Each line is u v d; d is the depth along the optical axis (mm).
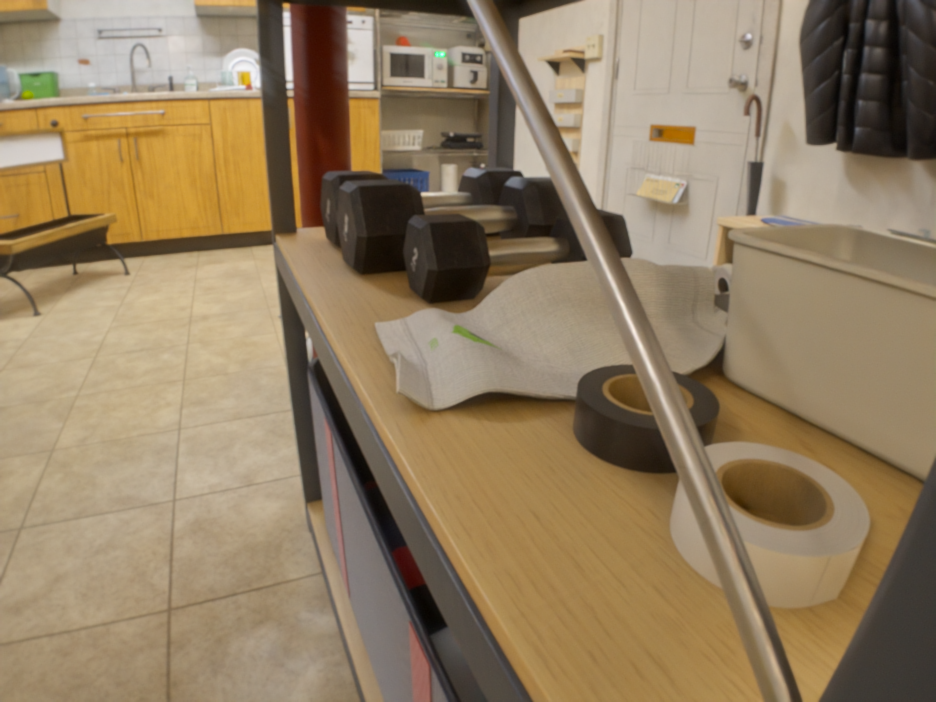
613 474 262
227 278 2617
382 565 474
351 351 394
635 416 264
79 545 927
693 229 2384
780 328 311
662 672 161
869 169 1623
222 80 3337
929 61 1216
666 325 431
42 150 2320
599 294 422
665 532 223
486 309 439
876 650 58
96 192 2764
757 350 329
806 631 173
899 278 239
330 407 896
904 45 1312
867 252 380
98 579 857
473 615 197
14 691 644
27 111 2476
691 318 445
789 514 225
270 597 857
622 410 270
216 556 934
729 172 2152
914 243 348
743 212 2103
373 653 632
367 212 550
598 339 375
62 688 662
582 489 250
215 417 1387
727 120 2114
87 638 745
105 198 2794
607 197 2905
